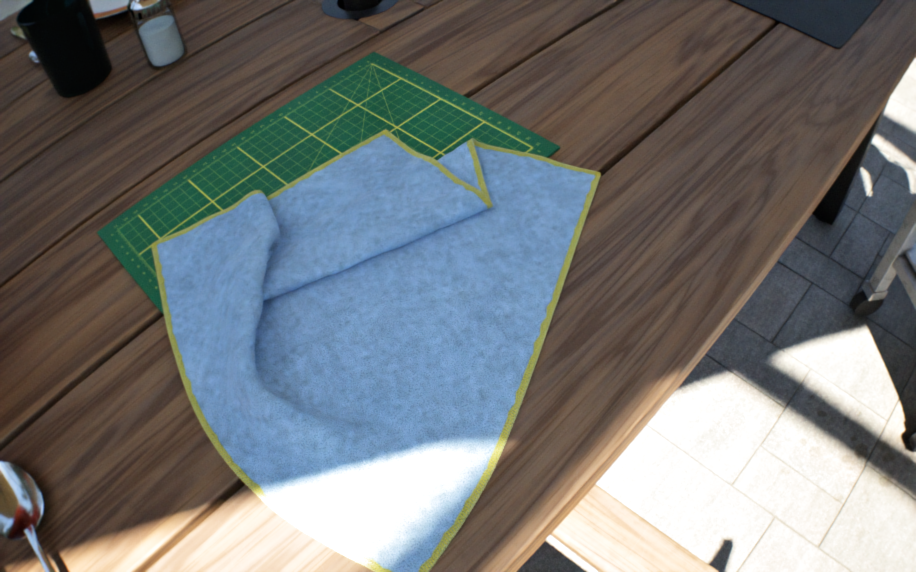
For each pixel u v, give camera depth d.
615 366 0.398
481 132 0.529
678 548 0.422
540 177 0.494
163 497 0.356
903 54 0.605
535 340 0.409
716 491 1.088
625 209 0.475
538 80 0.575
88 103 0.608
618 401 0.383
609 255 0.450
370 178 0.499
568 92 0.563
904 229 1.084
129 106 0.596
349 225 0.456
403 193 0.476
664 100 0.553
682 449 1.141
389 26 0.649
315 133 0.541
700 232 0.459
